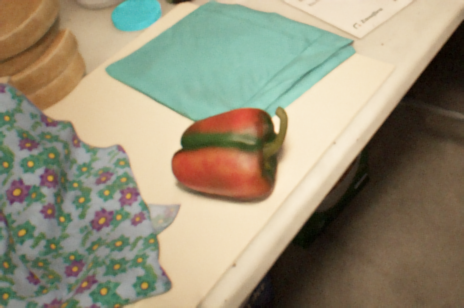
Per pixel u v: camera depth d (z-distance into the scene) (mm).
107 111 759
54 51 752
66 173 666
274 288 1447
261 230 626
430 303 1396
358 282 1444
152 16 882
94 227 632
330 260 1490
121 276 570
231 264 597
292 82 754
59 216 634
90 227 632
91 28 889
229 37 833
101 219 637
